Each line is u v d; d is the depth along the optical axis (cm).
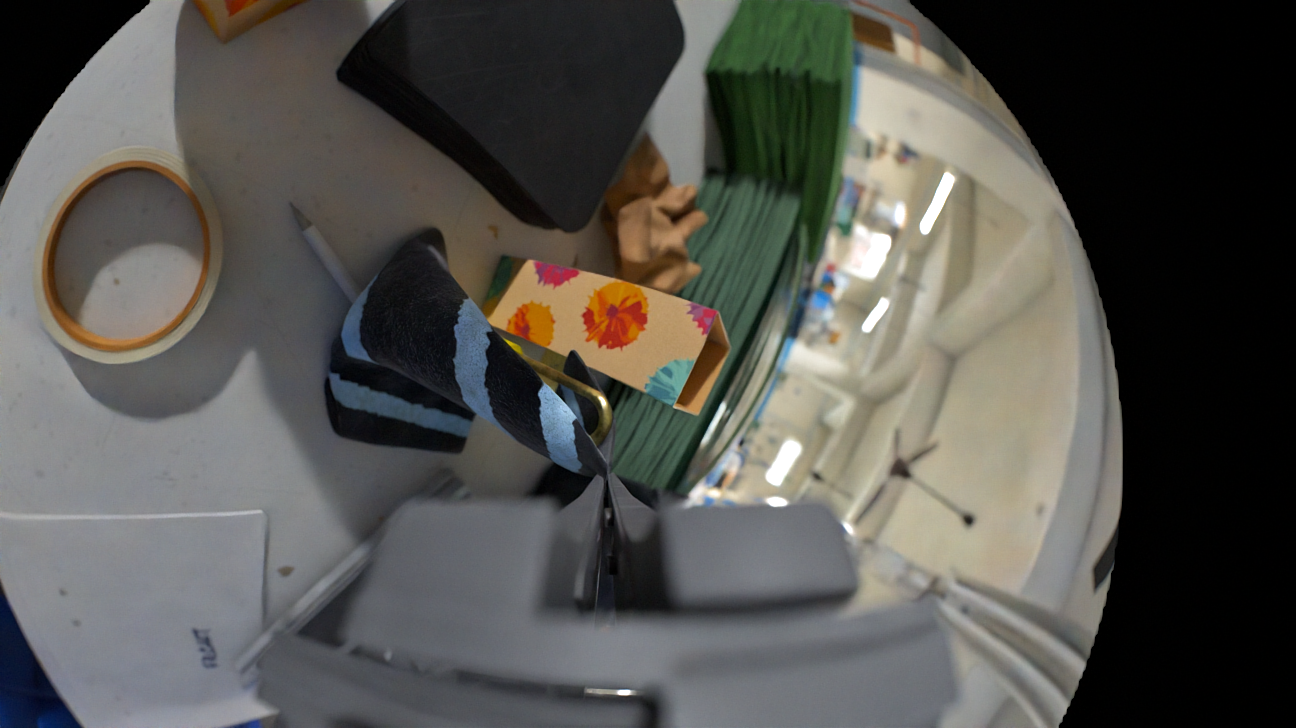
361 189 13.1
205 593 16.5
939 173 199.5
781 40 14.7
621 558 6.8
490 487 36.7
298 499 19.9
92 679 9.4
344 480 22.1
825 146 22.0
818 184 29.8
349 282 15.0
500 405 14.1
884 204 362.5
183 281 9.5
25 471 5.3
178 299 9.7
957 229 185.6
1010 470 99.0
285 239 12.0
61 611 7.6
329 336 16.4
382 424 21.3
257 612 20.7
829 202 31.1
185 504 13.8
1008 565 60.7
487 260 21.2
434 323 13.5
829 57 12.2
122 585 11.4
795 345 569.0
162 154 5.4
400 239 16.3
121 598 11.4
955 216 182.0
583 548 6.5
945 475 189.7
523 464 39.3
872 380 433.9
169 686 15.6
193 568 15.3
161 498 12.5
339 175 12.0
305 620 20.8
